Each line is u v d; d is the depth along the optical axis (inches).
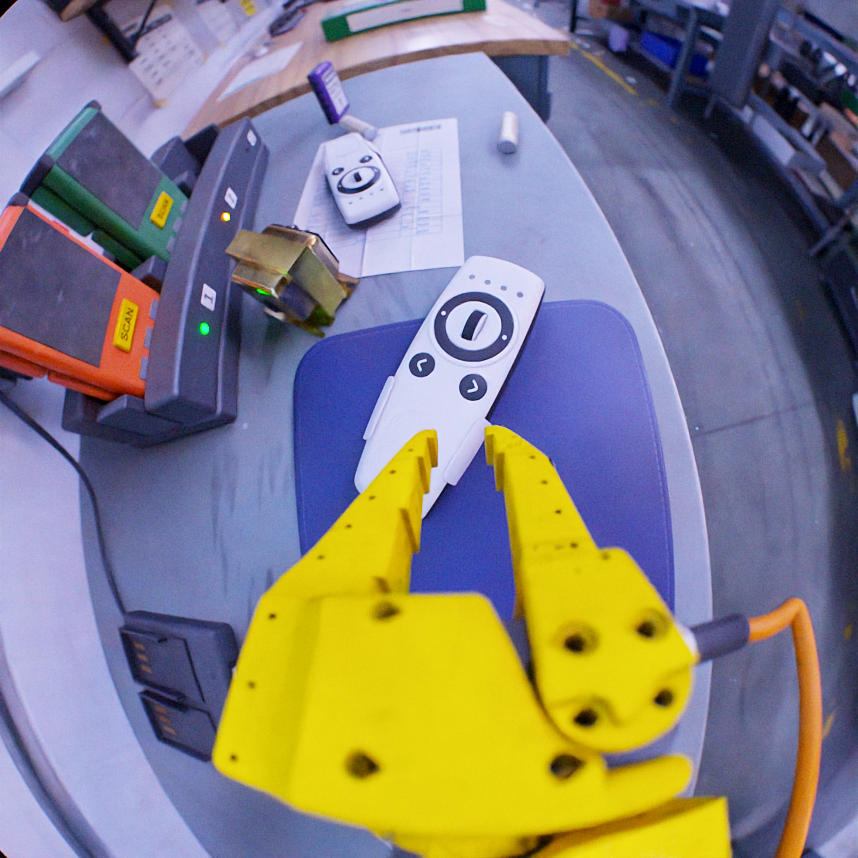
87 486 7.44
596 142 49.45
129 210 4.91
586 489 6.26
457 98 9.17
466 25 11.33
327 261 6.74
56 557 6.79
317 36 14.22
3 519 4.77
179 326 5.84
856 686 21.28
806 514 33.21
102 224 4.39
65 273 3.48
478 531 6.41
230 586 7.04
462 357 6.15
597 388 6.55
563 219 7.52
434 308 6.51
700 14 19.08
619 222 45.44
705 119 47.61
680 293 42.10
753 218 42.31
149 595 7.35
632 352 6.57
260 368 7.90
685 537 5.90
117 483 8.20
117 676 7.07
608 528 6.06
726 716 29.38
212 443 7.76
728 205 43.49
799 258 39.51
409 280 7.72
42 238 2.69
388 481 3.37
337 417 7.19
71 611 6.66
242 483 7.43
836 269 31.35
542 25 10.67
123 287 5.17
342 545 2.68
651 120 49.64
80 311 4.02
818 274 38.27
